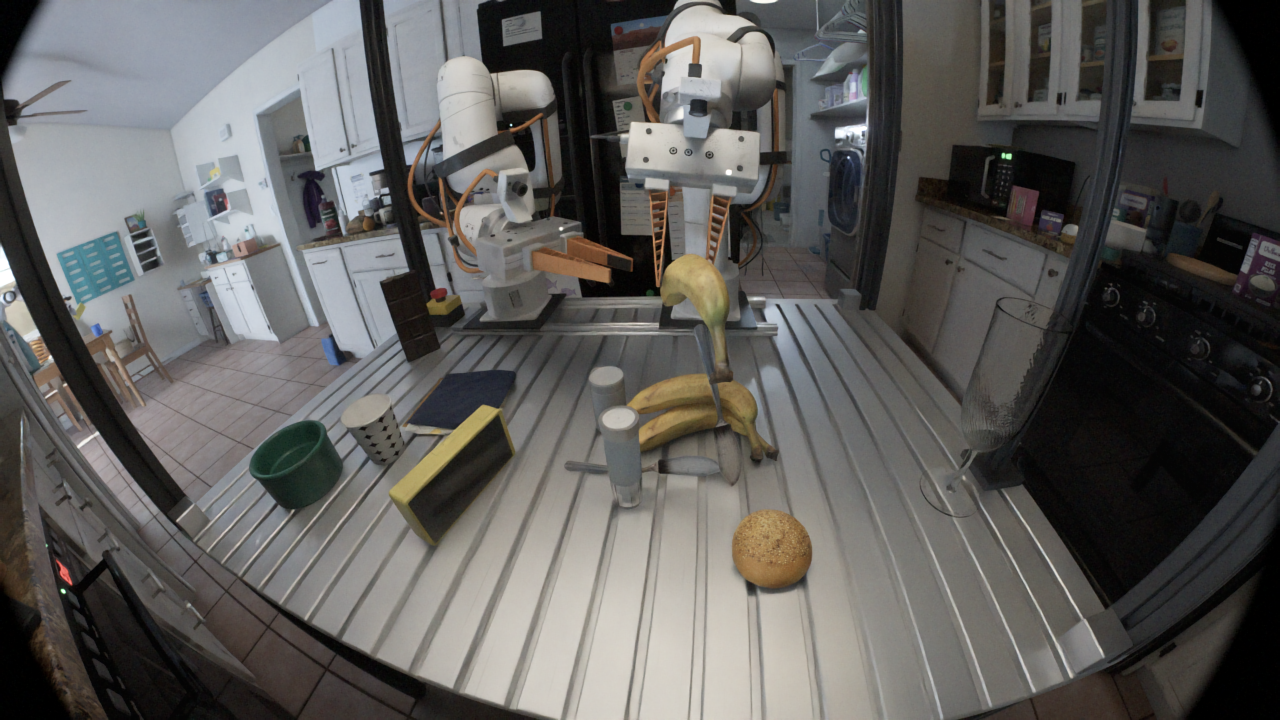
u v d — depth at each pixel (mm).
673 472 396
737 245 1297
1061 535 622
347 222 1907
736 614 252
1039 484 793
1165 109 423
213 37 1453
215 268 2527
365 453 442
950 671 168
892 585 246
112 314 1998
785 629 234
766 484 371
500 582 294
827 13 2484
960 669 167
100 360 1869
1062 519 669
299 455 405
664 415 439
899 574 252
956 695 152
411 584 285
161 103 1831
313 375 2206
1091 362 643
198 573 817
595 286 1478
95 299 1807
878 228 644
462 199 441
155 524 948
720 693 198
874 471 361
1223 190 364
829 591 255
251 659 622
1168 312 405
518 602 272
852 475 362
